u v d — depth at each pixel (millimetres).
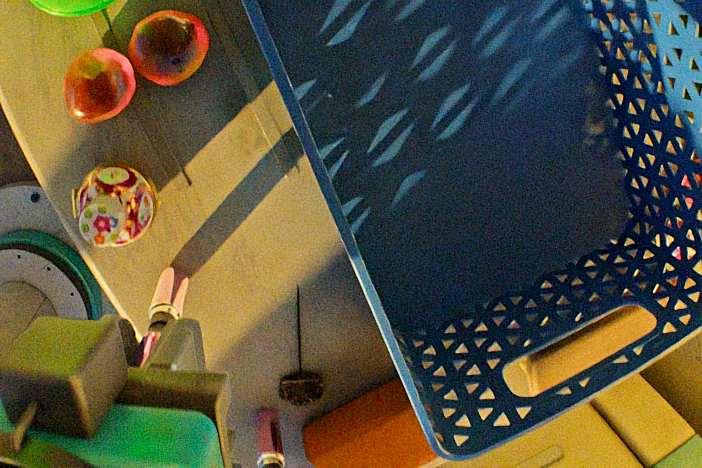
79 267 1054
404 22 272
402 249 319
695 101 230
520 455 698
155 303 260
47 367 124
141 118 271
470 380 290
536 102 301
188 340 201
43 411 124
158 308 256
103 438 129
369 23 270
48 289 1001
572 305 310
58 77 254
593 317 293
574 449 663
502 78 293
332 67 275
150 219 259
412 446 339
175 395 153
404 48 278
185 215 295
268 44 164
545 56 292
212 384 160
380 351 350
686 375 735
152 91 268
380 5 267
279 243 311
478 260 331
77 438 127
